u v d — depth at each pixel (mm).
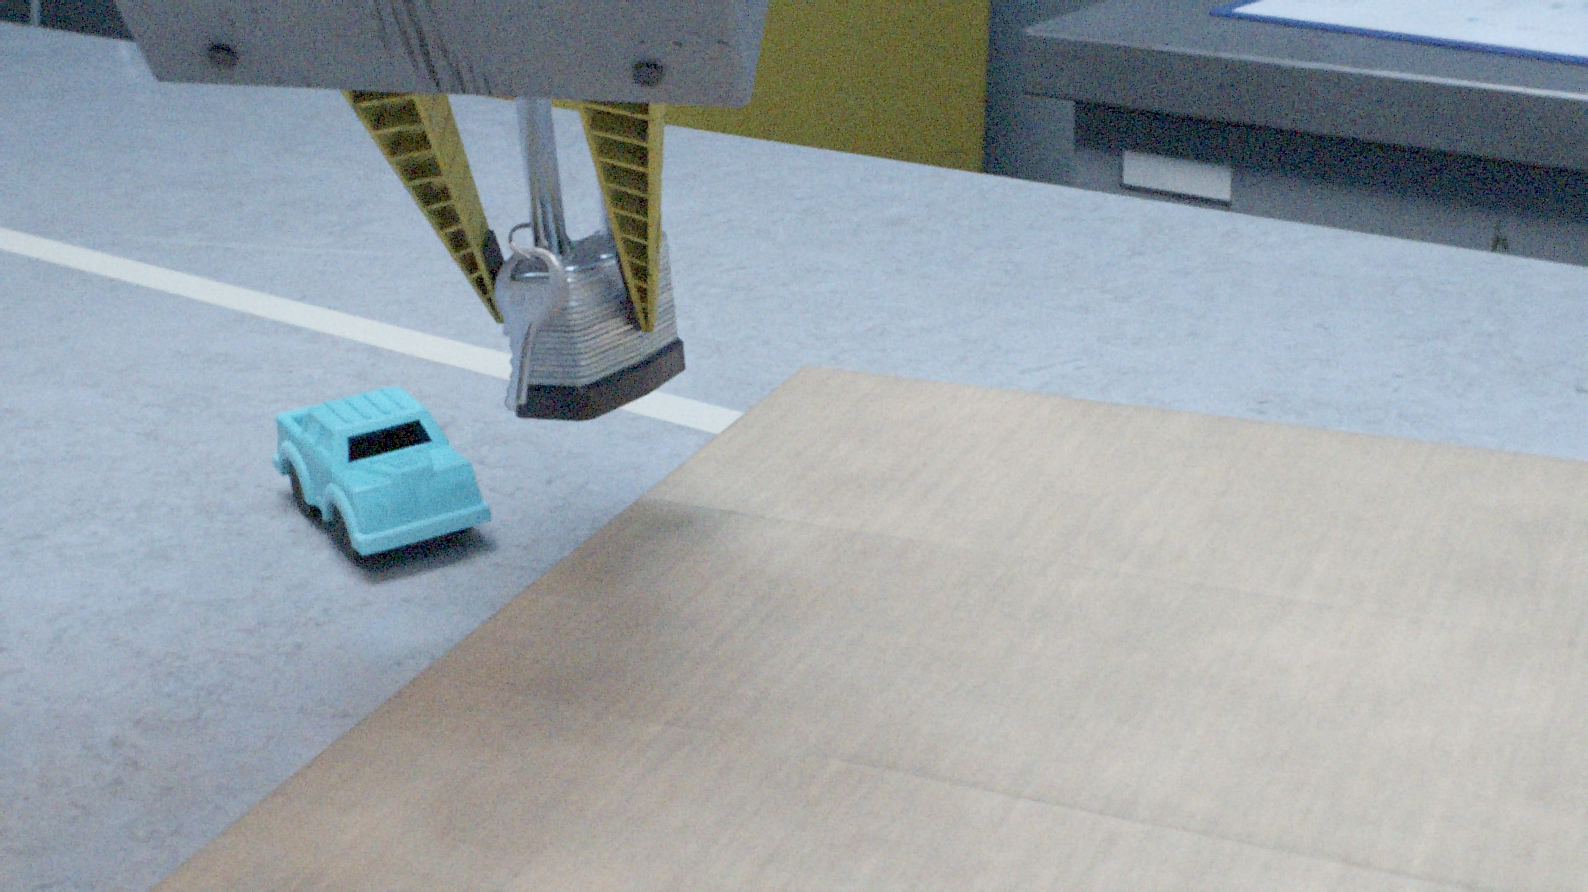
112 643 561
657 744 493
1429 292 762
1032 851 445
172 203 949
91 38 1297
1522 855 436
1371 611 535
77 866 465
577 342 540
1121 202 881
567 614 555
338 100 1116
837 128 1563
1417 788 460
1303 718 489
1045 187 906
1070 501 604
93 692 537
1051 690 507
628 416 690
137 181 986
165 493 651
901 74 1607
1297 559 564
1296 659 515
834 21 1529
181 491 651
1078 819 456
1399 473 611
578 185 944
